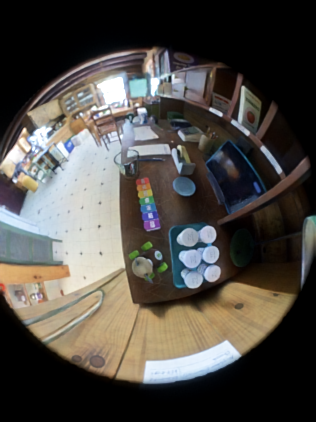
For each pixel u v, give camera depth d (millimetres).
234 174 228
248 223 271
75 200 1253
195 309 163
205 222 288
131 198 329
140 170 369
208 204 308
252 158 206
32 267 339
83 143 1975
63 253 984
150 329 116
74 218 1152
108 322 132
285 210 92
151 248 274
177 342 62
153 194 329
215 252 182
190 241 195
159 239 281
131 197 330
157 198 324
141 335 95
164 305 224
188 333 81
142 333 102
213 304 153
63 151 1546
